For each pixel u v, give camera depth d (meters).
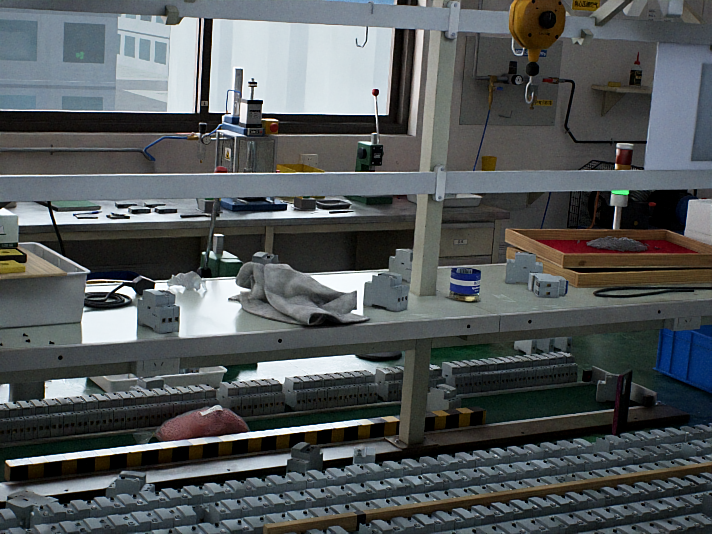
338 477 2.579
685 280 3.197
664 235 3.528
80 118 6.015
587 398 3.429
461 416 3.118
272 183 2.637
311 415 3.143
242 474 2.729
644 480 2.679
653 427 3.232
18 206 5.533
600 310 2.879
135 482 2.486
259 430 3.014
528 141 7.144
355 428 2.978
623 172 3.066
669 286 3.157
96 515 2.353
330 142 6.564
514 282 3.063
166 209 5.619
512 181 2.919
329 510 2.424
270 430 2.907
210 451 2.808
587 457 2.779
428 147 2.824
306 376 3.219
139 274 6.216
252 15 2.544
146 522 2.308
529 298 2.930
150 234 5.459
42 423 2.859
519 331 3.028
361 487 2.526
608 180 3.049
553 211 7.322
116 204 5.674
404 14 2.704
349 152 6.627
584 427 3.157
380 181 2.756
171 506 2.421
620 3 2.869
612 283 3.107
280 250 6.550
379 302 2.742
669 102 3.096
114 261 6.144
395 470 2.640
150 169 6.138
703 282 3.223
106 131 6.079
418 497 2.496
